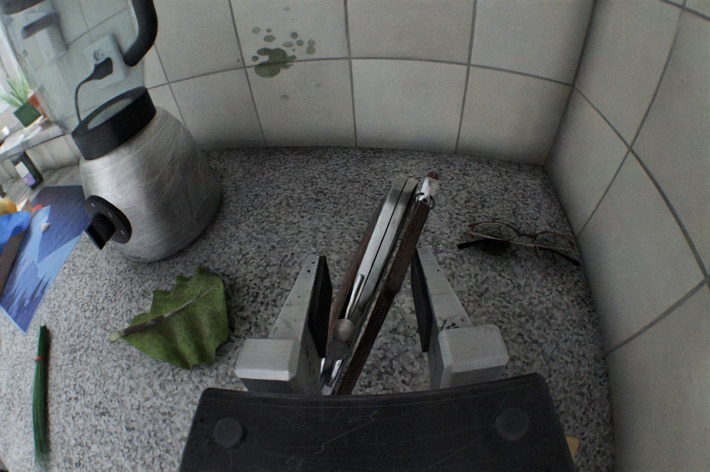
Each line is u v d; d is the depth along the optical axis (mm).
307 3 275
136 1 134
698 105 99
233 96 389
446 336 63
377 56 323
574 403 191
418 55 313
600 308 237
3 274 301
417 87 347
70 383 211
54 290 295
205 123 432
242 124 429
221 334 246
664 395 120
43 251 350
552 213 333
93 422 188
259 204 370
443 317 72
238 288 292
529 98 321
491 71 308
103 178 222
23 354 223
